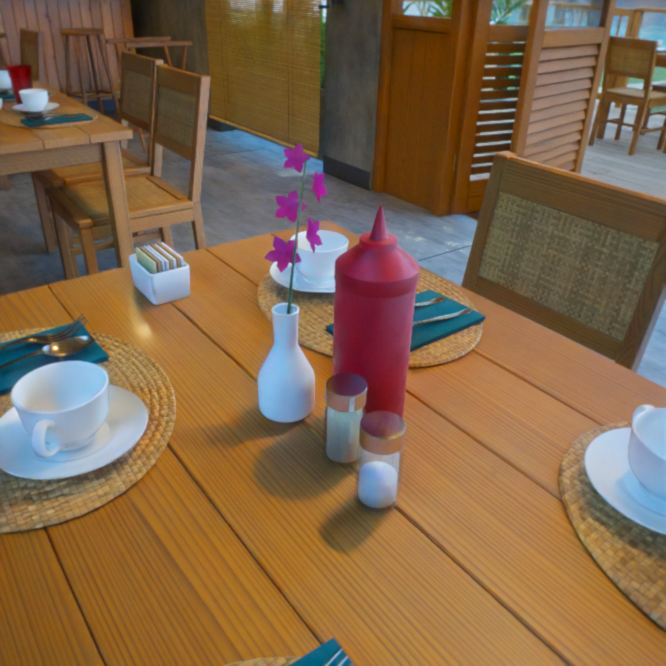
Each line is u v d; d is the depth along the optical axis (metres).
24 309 0.873
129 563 0.501
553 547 0.528
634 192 1.046
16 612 0.458
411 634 0.454
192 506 0.558
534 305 1.230
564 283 1.177
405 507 0.565
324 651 0.427
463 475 0.603
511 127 3.457
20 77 2.156
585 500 0.571
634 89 5.197
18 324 0.835
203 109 2.139
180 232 3.212
